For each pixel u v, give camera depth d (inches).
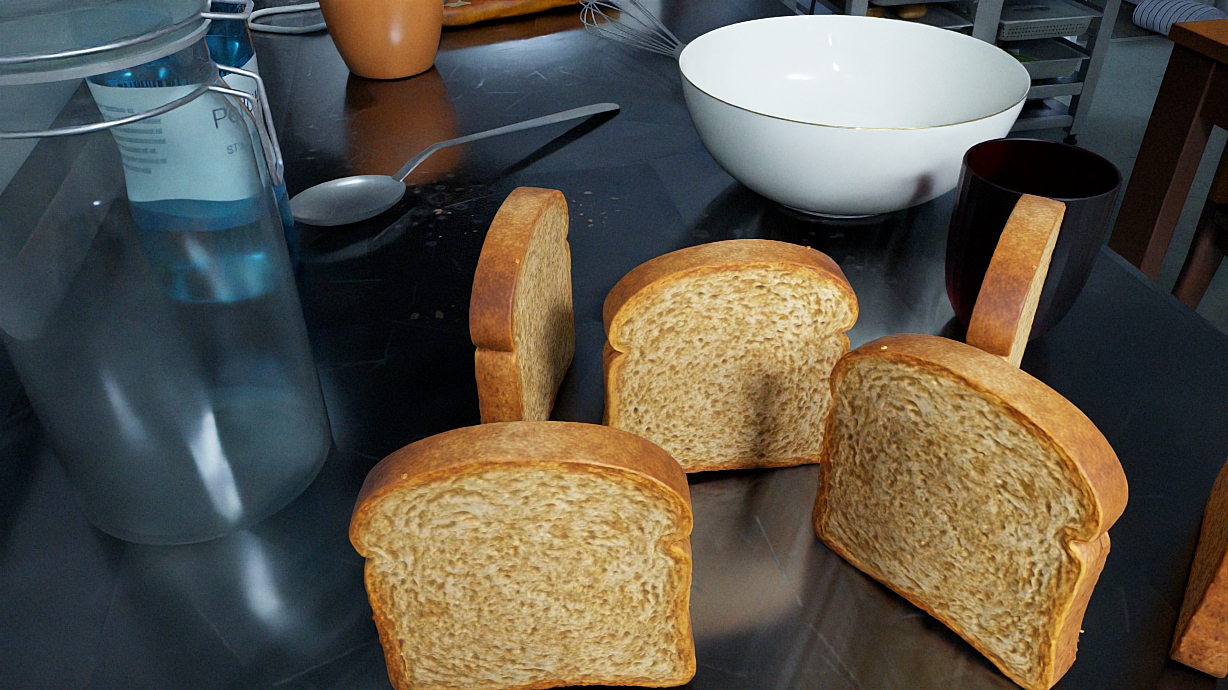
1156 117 58.95
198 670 14.27
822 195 24.06
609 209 26.84
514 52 38.45
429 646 13.15
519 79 35.80
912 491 14.13
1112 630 14.81
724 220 26.26
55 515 16.96
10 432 18.86
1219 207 65.33
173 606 15.26
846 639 14.69
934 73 28.92
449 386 20.05
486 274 15.56
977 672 14.19
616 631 13.17
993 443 12.62
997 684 14.02
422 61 35.88
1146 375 20.29
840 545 15.94
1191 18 147.03
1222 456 18.15
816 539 16.42
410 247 25.05
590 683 13.81
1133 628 14.84
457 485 11.43
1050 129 121.81
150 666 14.33
